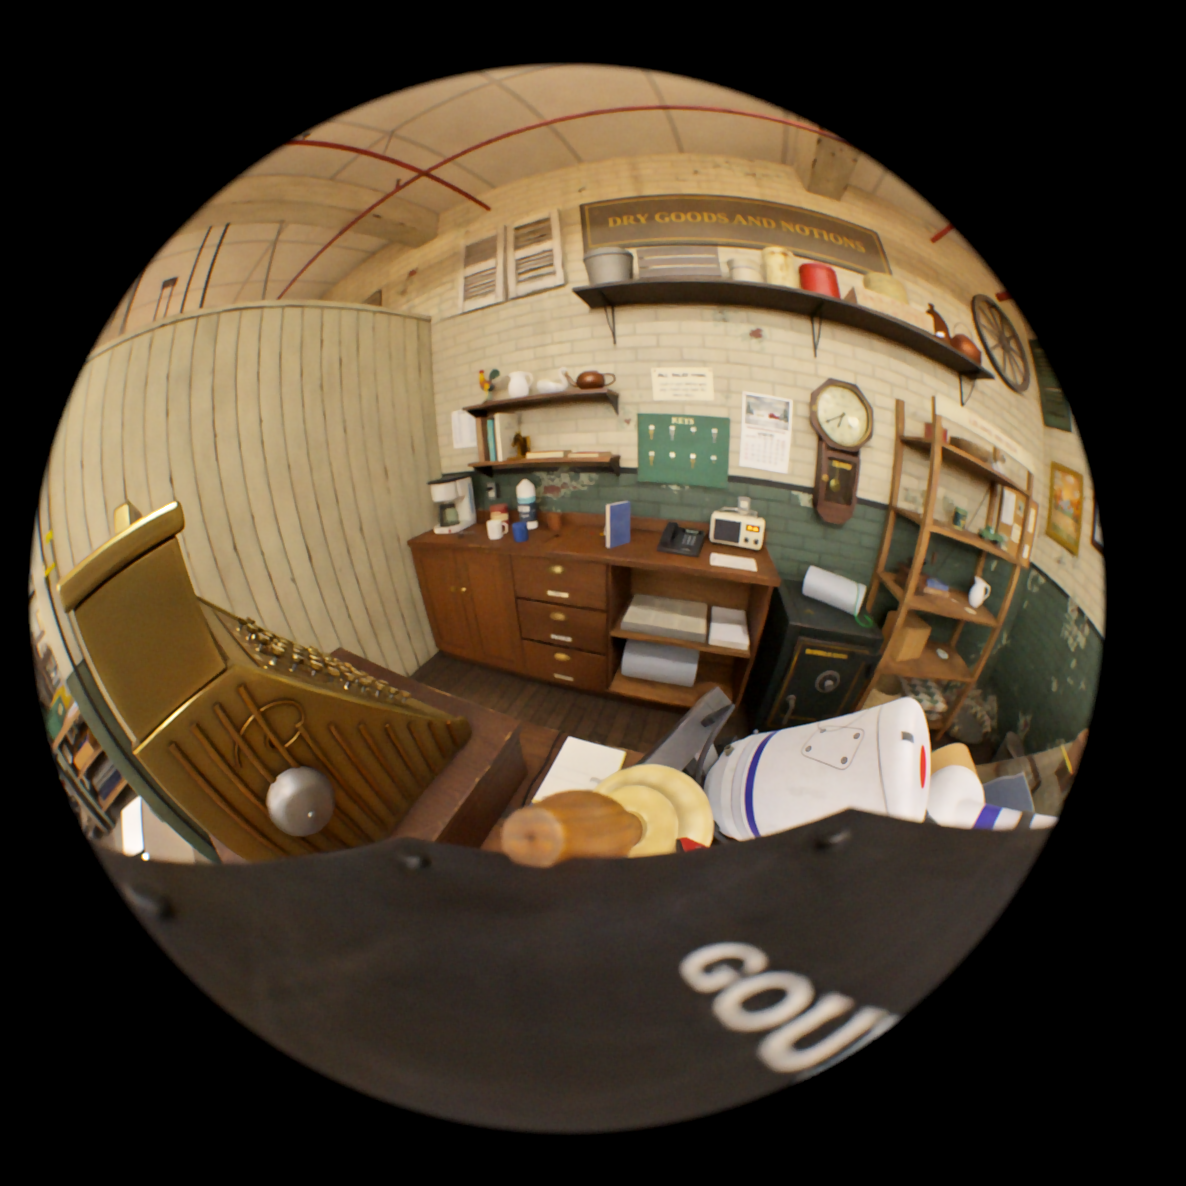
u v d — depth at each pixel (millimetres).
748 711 1685
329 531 1411
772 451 1309
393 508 1788
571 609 1635
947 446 603
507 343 1529
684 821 138
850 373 936
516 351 1542
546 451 1631
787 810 158
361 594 1673
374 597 1762
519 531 1626
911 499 1038
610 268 983
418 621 2134
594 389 1317
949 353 439
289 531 1193
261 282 914
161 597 90
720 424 1343
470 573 1803
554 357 1492
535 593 1677
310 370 1029
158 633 88
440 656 2325
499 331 1507
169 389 388
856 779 122
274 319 708
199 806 94
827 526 1342
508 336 1507
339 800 225
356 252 1230
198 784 100
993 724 785
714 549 1459
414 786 324
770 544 1521
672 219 837
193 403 539
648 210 840
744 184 514
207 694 122
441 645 2208
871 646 1039
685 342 1225
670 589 1849
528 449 1722
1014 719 555
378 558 1750
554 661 1841
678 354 1270
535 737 586
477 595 1857
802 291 702
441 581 1928
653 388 1398
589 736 1655
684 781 171
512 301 1386
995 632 682
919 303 448
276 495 1087
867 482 1143
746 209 636
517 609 1784
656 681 1843
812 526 1379
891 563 1230
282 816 154
